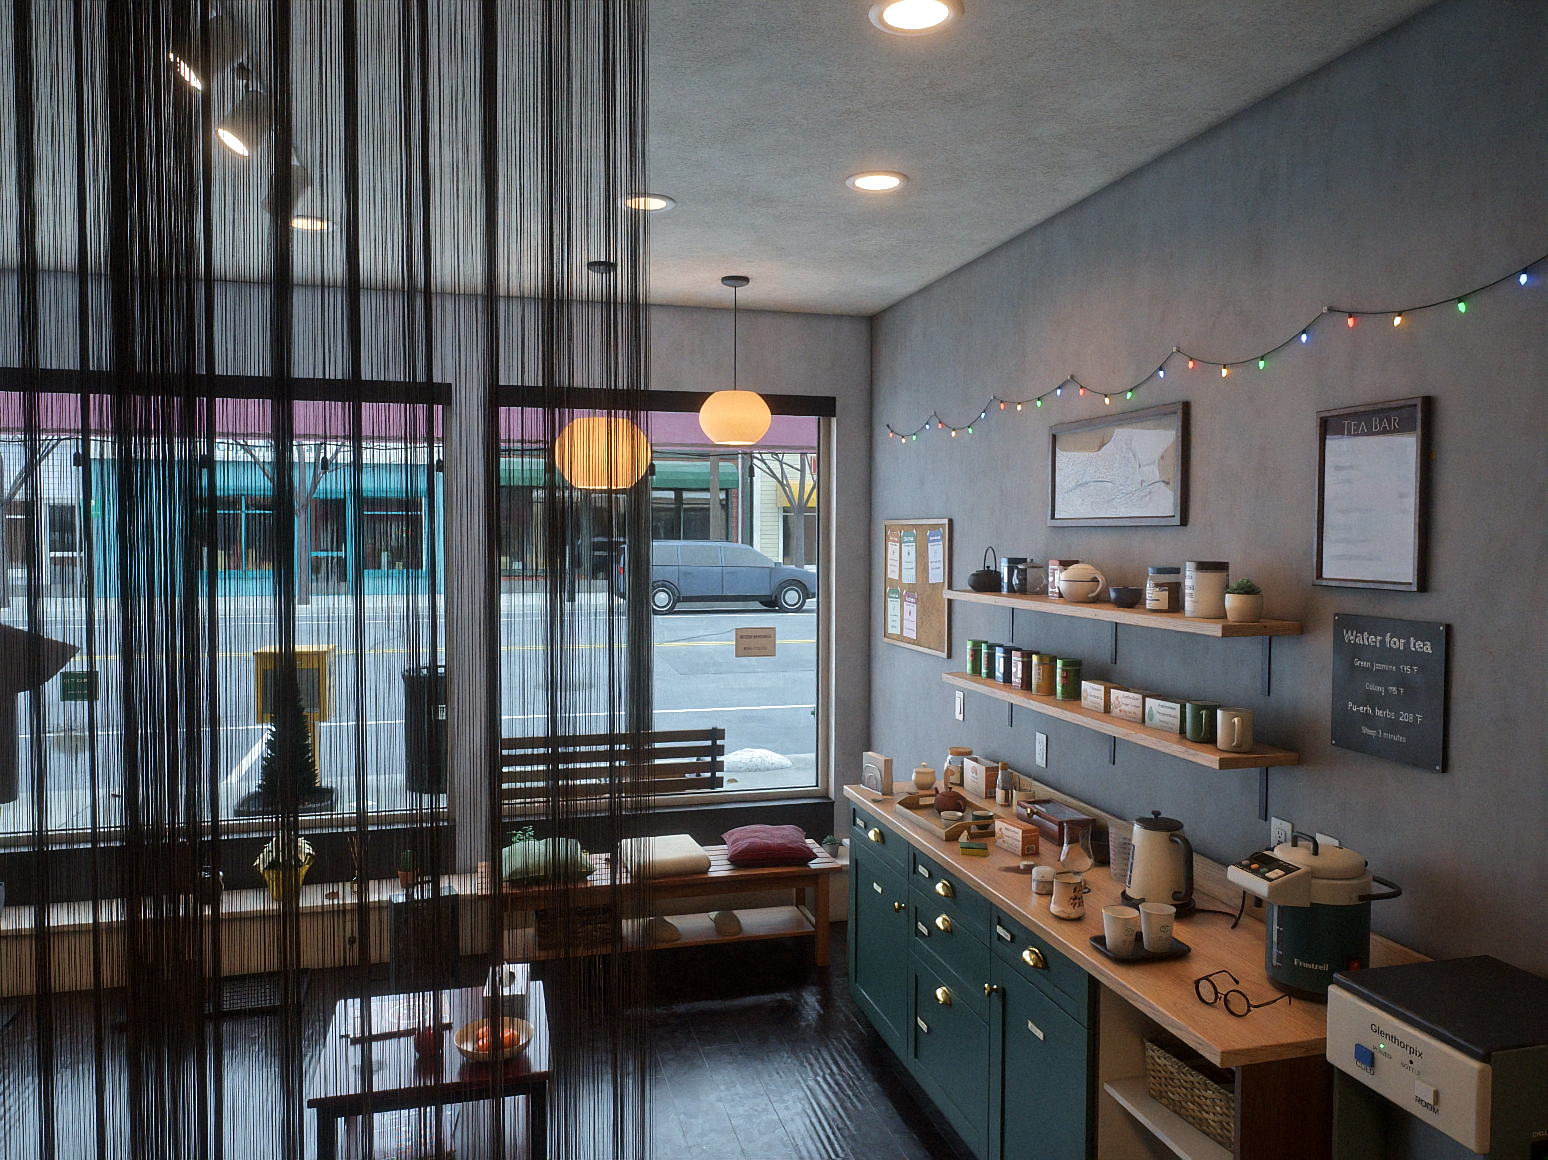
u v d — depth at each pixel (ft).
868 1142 10.989
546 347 4.231
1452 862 7.235
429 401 4.294
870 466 18.032
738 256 14.052
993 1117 9.833
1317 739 8.399
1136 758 10.734
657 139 9.877
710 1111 11.570
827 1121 11.379
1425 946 7.448
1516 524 6.768
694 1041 13.160
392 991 14.333
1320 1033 6.884
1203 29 7.694
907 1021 11.838
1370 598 7.887
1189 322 9.879
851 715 18.140
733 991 14.598
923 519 15.730
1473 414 7.056
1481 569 7.008
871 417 17.969
